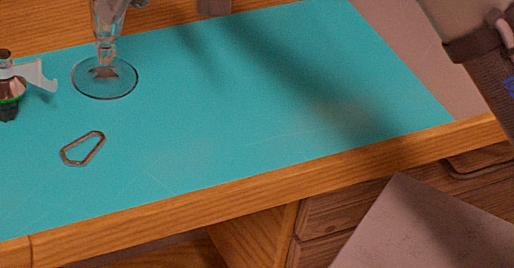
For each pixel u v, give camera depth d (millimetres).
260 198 1116
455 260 1027
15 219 1020
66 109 1144
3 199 1037
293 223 1300
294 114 1183
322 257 1345
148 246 1922
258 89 1207
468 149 1238
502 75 658
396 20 1340
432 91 1243
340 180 1161
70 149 1096
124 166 1091
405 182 1099
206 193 1079
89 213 1038
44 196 1047
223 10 970
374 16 1340
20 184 1055
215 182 1090
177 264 1844
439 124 1201
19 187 1051
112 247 1059
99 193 1059
